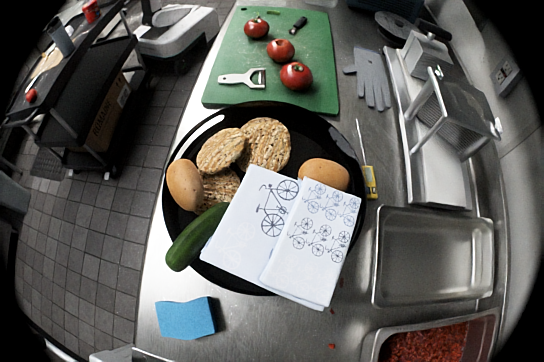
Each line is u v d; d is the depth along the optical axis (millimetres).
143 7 1207
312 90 546
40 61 810
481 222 397
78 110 1049
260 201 403
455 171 457
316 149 502
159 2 1230
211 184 453
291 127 518
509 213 378
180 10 1426
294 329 392
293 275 346
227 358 369
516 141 355
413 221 428
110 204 1393
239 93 538
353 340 383
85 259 1262
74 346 1032
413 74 535
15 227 1274
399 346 366
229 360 368
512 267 332
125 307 1185
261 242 374
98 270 1247
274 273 345
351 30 666
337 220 386
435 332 372
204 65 588
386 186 485
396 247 441
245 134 465
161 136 1561
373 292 355
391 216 415
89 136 1128
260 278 342
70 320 1100
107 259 1274
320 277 344
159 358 355
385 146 517
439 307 398
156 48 1445
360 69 586
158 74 1766
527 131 310
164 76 1754
